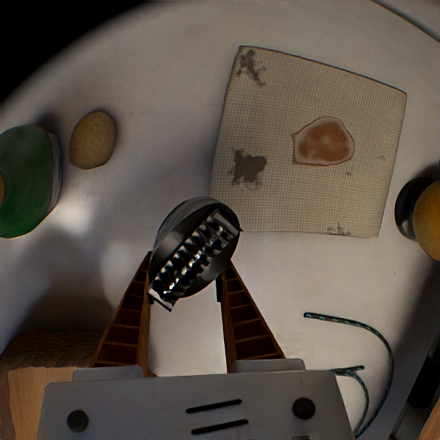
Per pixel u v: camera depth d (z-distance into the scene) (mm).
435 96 330
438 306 549
